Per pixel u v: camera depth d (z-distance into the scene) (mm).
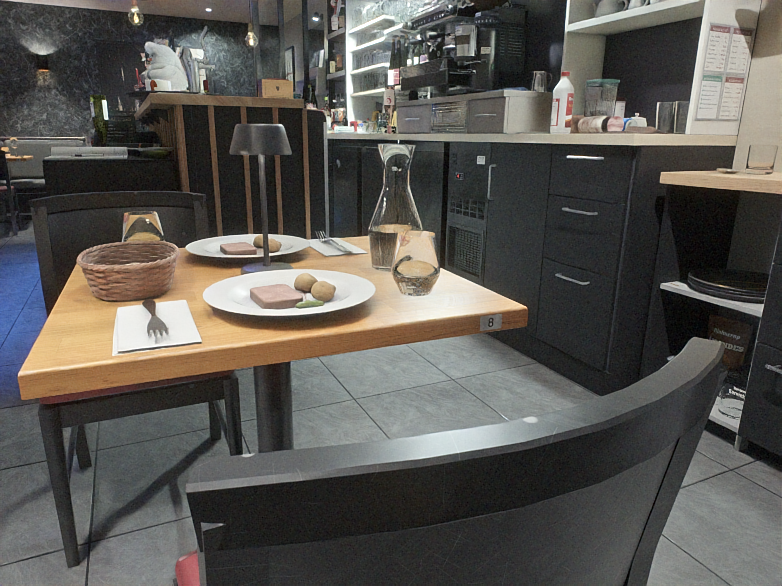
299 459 292
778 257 1665
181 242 1645
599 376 2241
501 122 2615
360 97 5062
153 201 1613
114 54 6940
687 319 2220
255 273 979
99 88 6992
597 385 2256
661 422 359
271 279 958
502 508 308
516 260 2635
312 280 911
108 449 1834
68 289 957
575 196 2243
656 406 351
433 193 3283
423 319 820
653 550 568
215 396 1381
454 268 3171
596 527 391
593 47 2655
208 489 279
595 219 2159
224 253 1200
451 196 3171
